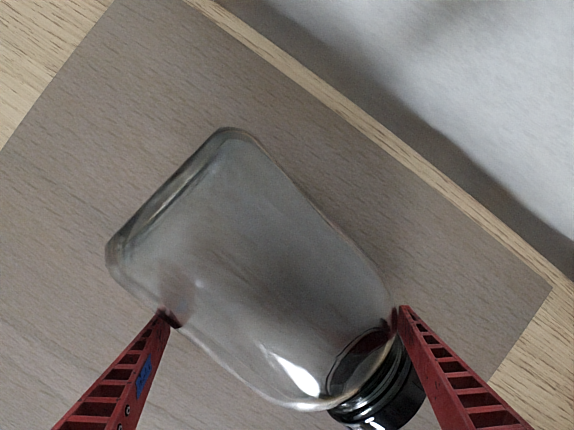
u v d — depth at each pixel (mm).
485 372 234
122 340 226
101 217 225
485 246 234
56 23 224
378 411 174
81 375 225
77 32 225
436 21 157
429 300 233
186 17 227
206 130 227
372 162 231
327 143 230
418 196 232
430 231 233
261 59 229
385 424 177
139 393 132
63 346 224
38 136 223
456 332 234
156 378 226
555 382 237
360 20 194
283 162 229
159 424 226
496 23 136
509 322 235
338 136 231
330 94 231
